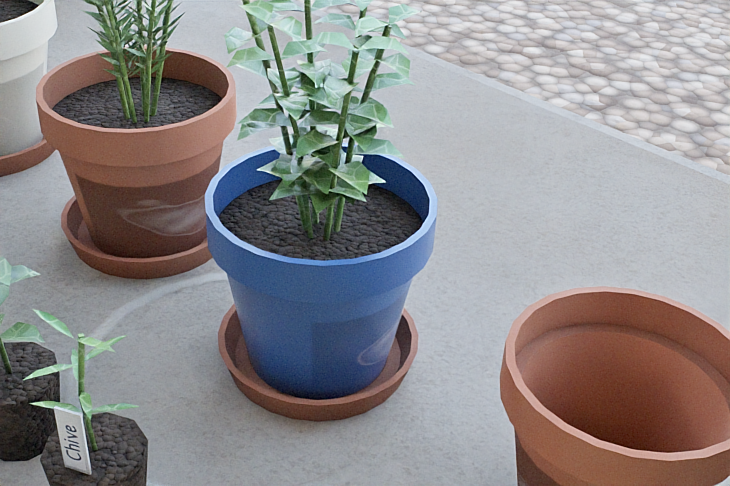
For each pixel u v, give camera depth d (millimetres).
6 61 837
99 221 763
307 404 638
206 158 748
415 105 1047
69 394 666
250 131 585
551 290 787
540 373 587
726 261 833
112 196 736
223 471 616
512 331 550
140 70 755
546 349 584
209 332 726
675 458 476
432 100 1059
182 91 803
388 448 638
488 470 627
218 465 620
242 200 670
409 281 638
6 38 818
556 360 594
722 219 887
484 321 751
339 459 629
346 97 550
